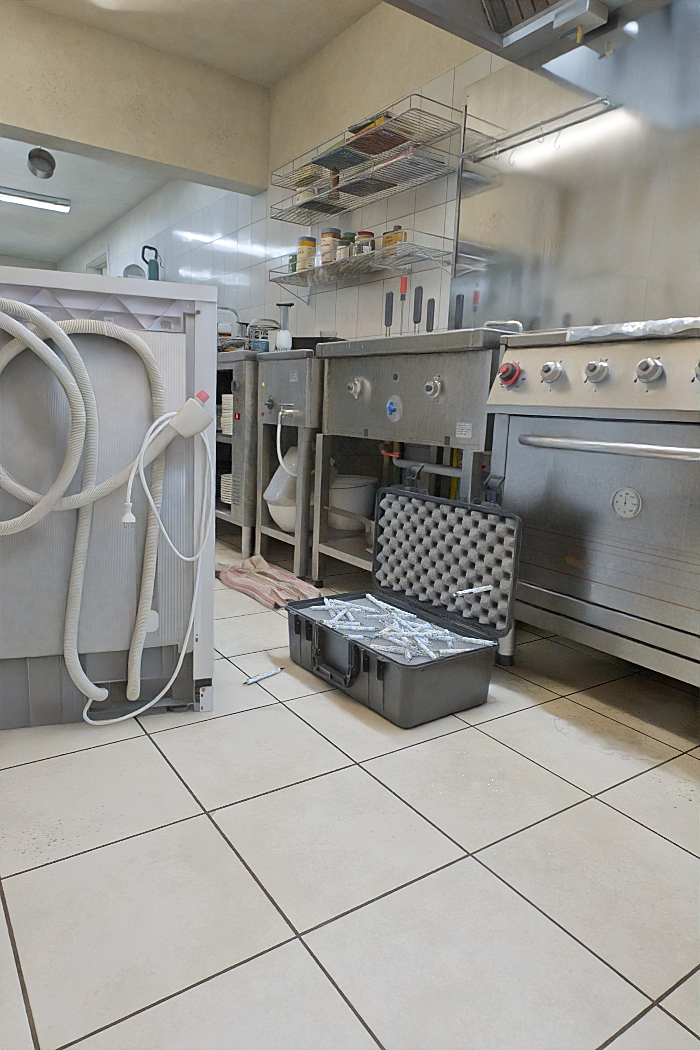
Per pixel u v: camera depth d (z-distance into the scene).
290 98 3.651
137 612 1.340
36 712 1.330
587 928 0.873
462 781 1.206
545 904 0.912
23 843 0.988
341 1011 0.737
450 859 0.995
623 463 1.400
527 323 2.402
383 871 0.963
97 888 0.905
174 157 3.589
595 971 0.805
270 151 3.869
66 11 3.146
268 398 2.577
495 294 2.519
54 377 1.216
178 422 1.245
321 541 2.399
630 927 0.878
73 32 3.229
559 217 2.262
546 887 0.945
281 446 2.779
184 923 0.851
